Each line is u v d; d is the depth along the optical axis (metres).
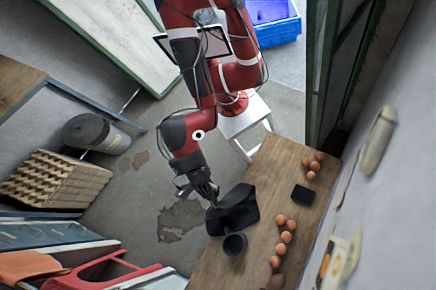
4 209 1.469
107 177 1.763
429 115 0.208
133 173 1.815
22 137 1.500
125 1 1.468
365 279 0.204
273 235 0.920
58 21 1.306
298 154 1.043
